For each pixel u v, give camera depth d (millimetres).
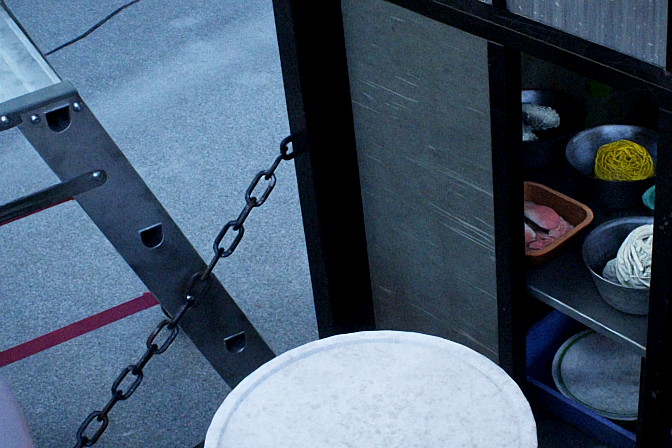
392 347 1235
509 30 1236
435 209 1478
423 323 1611
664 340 1263
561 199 1528
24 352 1779
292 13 1433
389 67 1422
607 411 1564
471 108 1343
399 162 1491
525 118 1667
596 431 1545
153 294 1805
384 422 1150
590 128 1602
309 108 1507
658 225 1197
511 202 1362
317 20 1461
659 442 1347
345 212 1623
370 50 1435
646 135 1588
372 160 1533
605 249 1433
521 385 1522
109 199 1693
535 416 1610
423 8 1322
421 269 1558
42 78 1663
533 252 1441
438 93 1375
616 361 1648
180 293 1827
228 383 1956
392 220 1559
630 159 1523
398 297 1629
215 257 1528
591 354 1663
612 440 1529
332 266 1644
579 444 1560
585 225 1475
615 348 1669
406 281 1597
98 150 1649
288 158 1555
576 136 1591
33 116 1577
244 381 1210
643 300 1347
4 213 1618
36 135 1593
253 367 1966
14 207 1621
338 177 1587
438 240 1502
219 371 1935
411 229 1535
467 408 1154
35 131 1590
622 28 1119
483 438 1120
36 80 1660
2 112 1556
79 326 1806
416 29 1354
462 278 1499
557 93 1685
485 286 1470
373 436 1136
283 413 1173
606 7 1122
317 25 1464
